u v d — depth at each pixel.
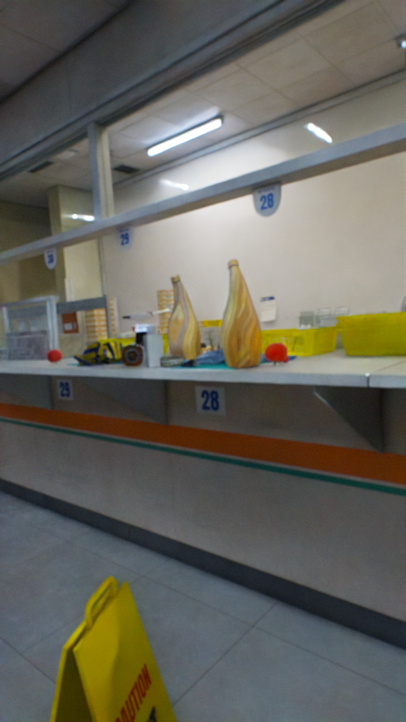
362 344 1.401
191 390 2.020
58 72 3.199
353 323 1.394
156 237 6.798
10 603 1.934
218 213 6.018
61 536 2.538
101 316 6.622
